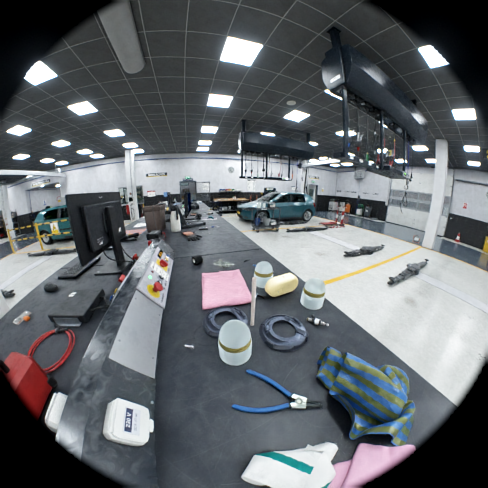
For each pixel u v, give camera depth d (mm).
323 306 544
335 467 104
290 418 215
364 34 912
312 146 5374
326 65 1329
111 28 699
